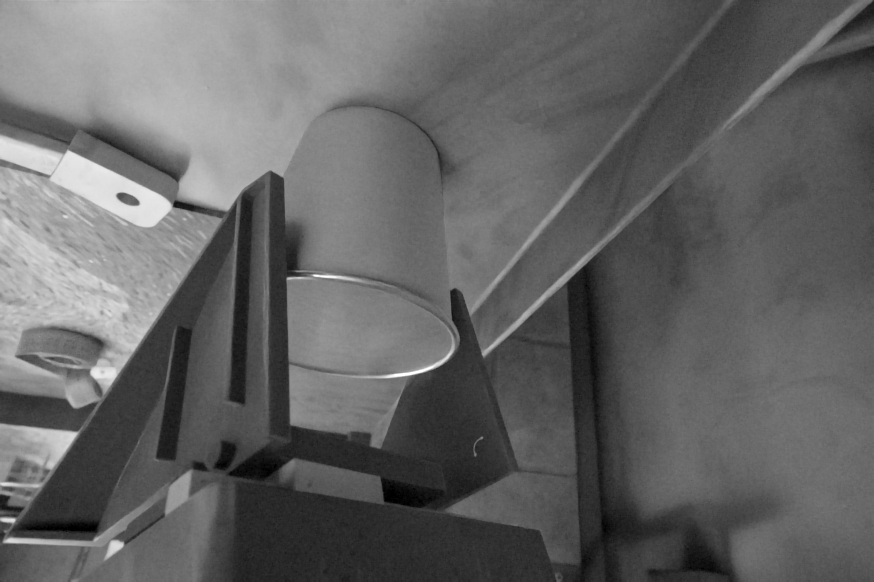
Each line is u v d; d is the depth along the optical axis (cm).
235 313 11.4
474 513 67.1
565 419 77.1
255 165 20.4
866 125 48.0
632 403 72.8
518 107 17.0
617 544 71.5
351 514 9.6
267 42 15.5
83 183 19.9
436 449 16.8
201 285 13.5
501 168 19.7
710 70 13.8
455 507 66.7
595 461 77.9
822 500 45.0
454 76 16.1
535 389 77.8
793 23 11.5
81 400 38.7
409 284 13.9
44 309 33.5
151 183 20.2
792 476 48.9
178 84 17.1
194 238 24.8
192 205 23.0
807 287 50.4
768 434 52.2
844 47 49.3
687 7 13.8
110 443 12.5
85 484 12.2
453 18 14.4
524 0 13.9
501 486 69.8
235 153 19.9
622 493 72.6
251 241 13.2
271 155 19.9
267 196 13.2
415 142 17.2
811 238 51.6
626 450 72.8
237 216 13.5
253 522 8.0
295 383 45.0
